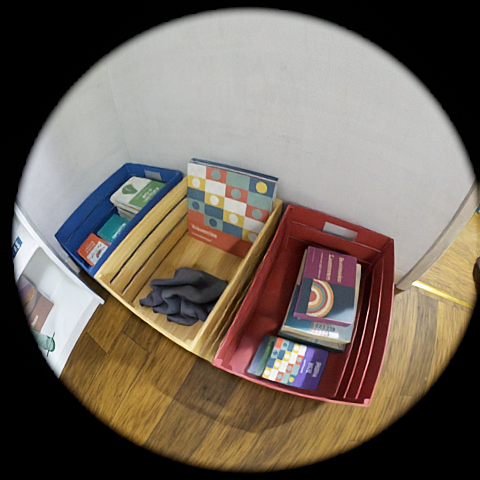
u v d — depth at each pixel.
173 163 0.816
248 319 0.608
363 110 0.379
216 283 0.721
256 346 0.604
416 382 0.460
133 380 0.529
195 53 0.407
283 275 0.760
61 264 0.477
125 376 0.533
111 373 0.529
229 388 0.544
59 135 0.475
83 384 0.466
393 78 0.269
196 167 0.685
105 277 0.524
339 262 0.622
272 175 0.665
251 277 0.643
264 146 0.594
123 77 0.527
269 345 0.581
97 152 0.707
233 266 0.786
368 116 0.383
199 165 0.676
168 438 0.400
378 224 0.602
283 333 0.583
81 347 0.569
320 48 0.298
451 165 0.323
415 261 0.614
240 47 0.364
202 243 0.852
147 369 0.564
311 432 0.425
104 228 0.778
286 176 0.644
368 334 0.494
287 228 0.714
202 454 0.371
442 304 0.651
